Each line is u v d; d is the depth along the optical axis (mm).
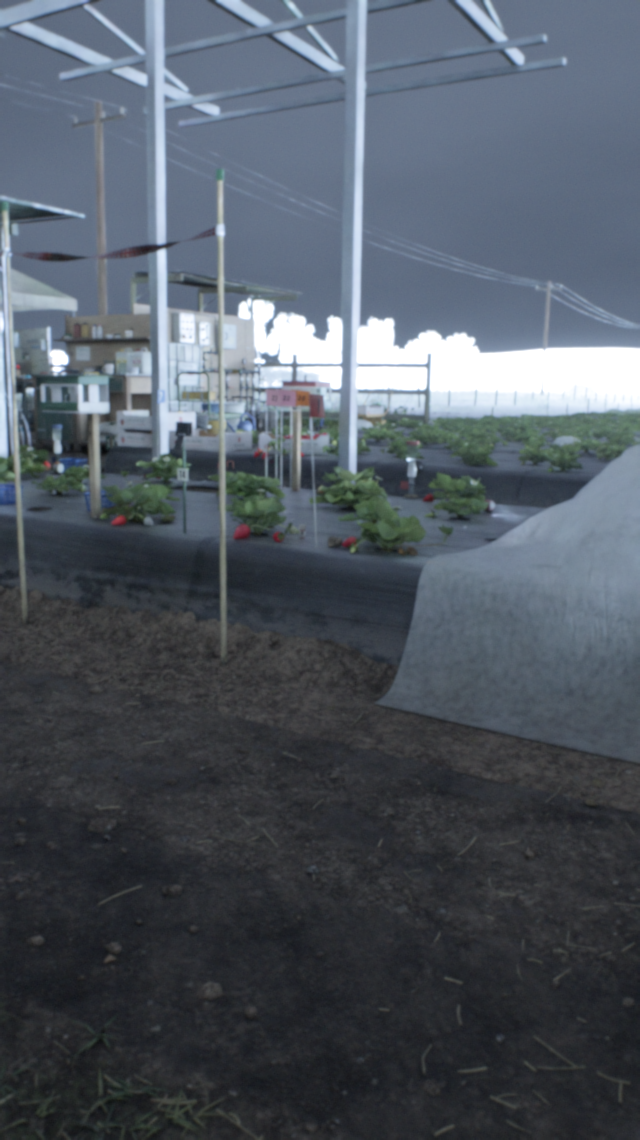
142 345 9558
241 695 2132
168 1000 1076
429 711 2058
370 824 1529
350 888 1327
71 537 2813
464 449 5251
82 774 1703
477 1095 930
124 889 1315
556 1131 883
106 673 2283
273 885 1333
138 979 1113
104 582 2714
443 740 1887
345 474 3542
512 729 1954
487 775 1726
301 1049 996
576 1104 920
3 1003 1057
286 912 1266
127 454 6316
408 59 5186
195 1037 1013
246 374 12997
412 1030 1031
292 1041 1009
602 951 1178
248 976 1124
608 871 1382
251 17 4700
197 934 1211
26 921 1228
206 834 1482
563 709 1987
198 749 1828
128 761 1767
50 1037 1001
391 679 2191
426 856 1424
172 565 2608
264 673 2295
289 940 1201
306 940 1200
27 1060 965
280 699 2113
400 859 1415
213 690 2168
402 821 1537
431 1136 878
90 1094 921
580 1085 947
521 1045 1007
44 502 3323
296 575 2401
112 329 9733
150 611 2610
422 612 2214
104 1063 964
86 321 9905
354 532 2750
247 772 1726
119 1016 1045
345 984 1111
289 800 1611
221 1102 915
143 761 1768
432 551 2453
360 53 3620
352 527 2871
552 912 1270
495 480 4973
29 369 15728
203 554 2555
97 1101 912
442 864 1400
